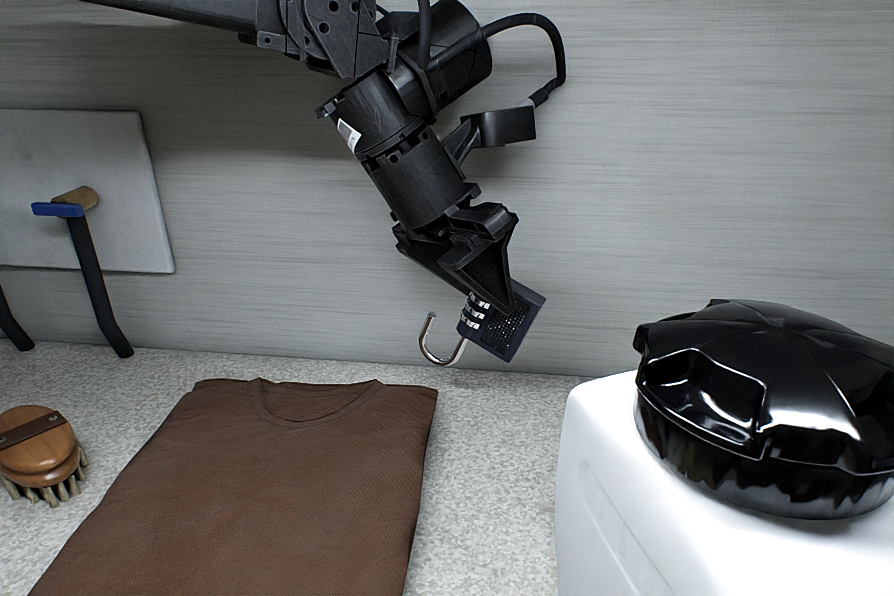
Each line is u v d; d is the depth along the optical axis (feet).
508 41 1.598
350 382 1.988
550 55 1.599
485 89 1.659
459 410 1.847
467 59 1.348
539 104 1.566
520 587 1.286
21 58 1.796
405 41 1.318
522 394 1.919
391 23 1.240
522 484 1.561
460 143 1.494
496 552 1.369
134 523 1.361
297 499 1.423
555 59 1.504
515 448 1.687
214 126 1.809
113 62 1.764
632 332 1.927
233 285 2.049
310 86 1.719
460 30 1.327
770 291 1.806
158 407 1.874
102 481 1.584
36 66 1.800
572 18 1.554
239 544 1.312
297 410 1.773
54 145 1.864
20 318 2.236
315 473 1.500
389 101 1.316
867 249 1.713
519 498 1.517
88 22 1.722
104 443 1.722
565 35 1.573
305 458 1.548
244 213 1.924
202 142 1.837
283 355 2.151
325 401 1.806
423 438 1.612
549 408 1.852
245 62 1.713
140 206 1.918
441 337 2.030
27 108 1.864
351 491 1.448
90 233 1.987
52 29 1.745
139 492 1.439
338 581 1.233
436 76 1.333
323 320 2.063
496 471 1.605
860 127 1.577
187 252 2.015
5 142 1.882
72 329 2.227
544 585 1.290
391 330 2.044
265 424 1.706
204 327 2.143
